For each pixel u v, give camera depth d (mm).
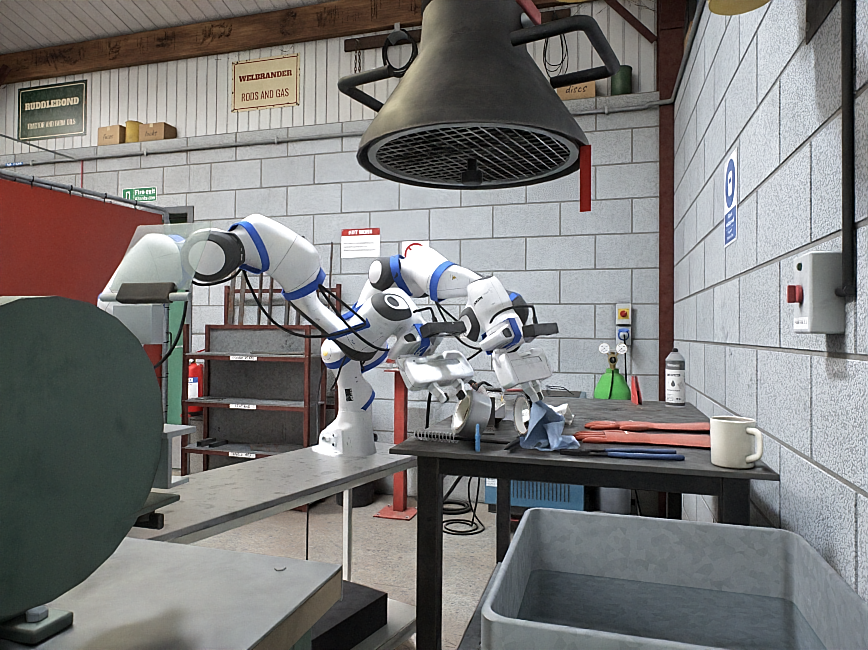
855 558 1004
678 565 1041
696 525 1034
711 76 2377
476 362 4009
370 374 4221
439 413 4074
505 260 3966
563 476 1256
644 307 3717
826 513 1133
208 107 4871
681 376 2088
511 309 1382
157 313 539
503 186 803
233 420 4199
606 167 3796
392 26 4387
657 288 3698
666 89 3661
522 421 1502
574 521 1092
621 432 1474
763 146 1594
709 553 1028
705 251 2500
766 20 1569
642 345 3716
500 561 2342
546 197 3898
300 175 4404
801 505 1275
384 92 4442
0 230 2845
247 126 4765
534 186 3922
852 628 749
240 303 4409
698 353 2674
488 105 555
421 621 1337
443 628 2299
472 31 622
